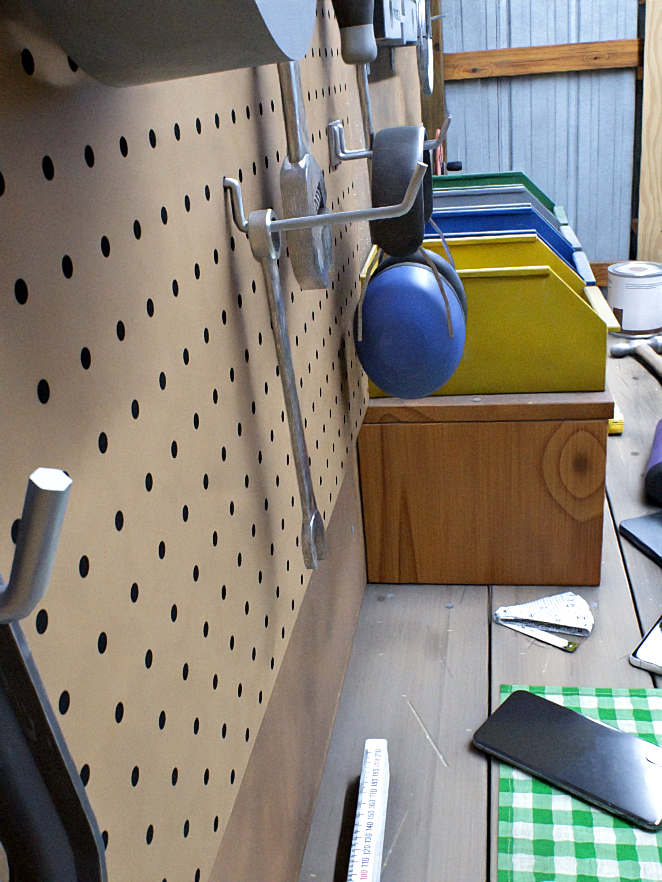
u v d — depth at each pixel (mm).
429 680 764
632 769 634
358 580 855
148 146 282
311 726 630
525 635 809
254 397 406
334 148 606
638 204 3062
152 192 286
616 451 1150
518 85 2950
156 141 289
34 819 166
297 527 492
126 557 263
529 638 804
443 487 852
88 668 236
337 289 628
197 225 330
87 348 239
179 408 309
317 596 657
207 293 341
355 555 838
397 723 717
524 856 583
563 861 576
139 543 272
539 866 574
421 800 640
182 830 305
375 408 829
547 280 777
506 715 699
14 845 167
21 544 105
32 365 210
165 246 297
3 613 109
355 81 875
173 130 305
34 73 210
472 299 793
